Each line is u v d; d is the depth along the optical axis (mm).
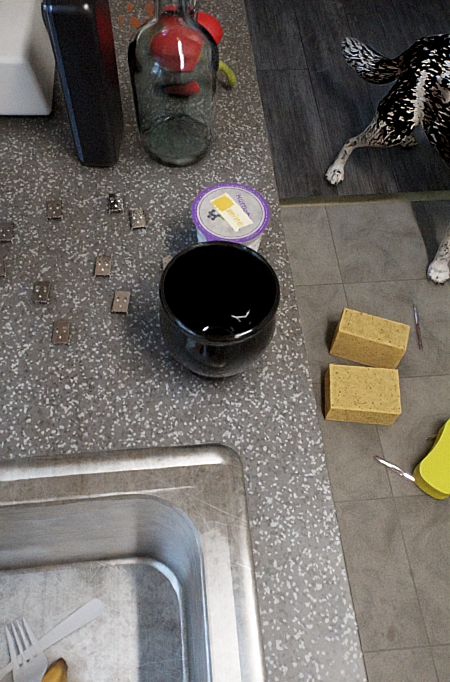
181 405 505
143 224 591
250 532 456
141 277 567
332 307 1660
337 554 452
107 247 582
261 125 677
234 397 511
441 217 1842
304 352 536
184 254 460
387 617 1279
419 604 1295
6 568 581
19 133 650
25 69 603
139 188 622
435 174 1930
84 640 559
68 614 568
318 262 1735
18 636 558
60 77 544
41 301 542
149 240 589
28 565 583
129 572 589
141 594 580
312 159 1937
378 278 1717
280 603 433
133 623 567
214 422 498
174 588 584
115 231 592
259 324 430
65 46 513
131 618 569
